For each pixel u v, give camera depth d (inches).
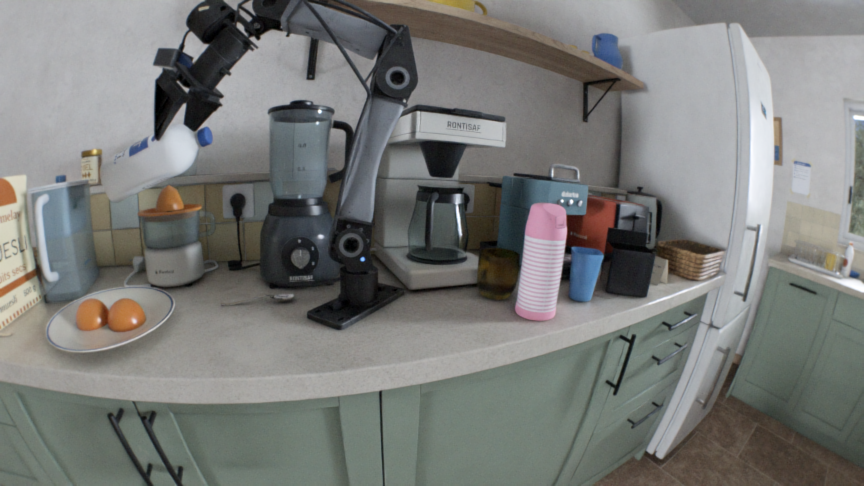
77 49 19.33
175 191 22.45
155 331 15.54
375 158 19.97
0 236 9.43
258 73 31.00
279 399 14.21
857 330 22.25
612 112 51.01
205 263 29.16
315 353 16.42
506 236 34.59
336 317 19.91
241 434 16.48
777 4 30.04
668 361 35.54
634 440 38.83
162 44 25.15
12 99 15.39
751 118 27.73
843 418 20.76
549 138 46.85
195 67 15.41
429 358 16.85
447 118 23.47
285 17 16.11
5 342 8.05
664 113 41.71
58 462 10.34
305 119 22.73
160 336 15.16
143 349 13.46
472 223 39.60
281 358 15.52
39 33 14.91
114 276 22.48
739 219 31.70
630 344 26.02
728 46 27.43
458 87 40.00
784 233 53.01
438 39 36.74
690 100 36.59
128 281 21.98
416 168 31.09
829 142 35.06
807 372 32.86
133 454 12.01
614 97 50.58
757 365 46.88
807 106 39.28
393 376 16.22
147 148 15.60
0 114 14.70
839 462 17.78
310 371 14.79
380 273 30.06
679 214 41.66
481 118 24.58
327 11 16.74
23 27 12.90
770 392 41.65
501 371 22.19
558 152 48.02
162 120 15.14
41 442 9.47
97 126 23.97
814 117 37.98
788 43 38.44
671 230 43.27
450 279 26.54
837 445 20.41
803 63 36.16
